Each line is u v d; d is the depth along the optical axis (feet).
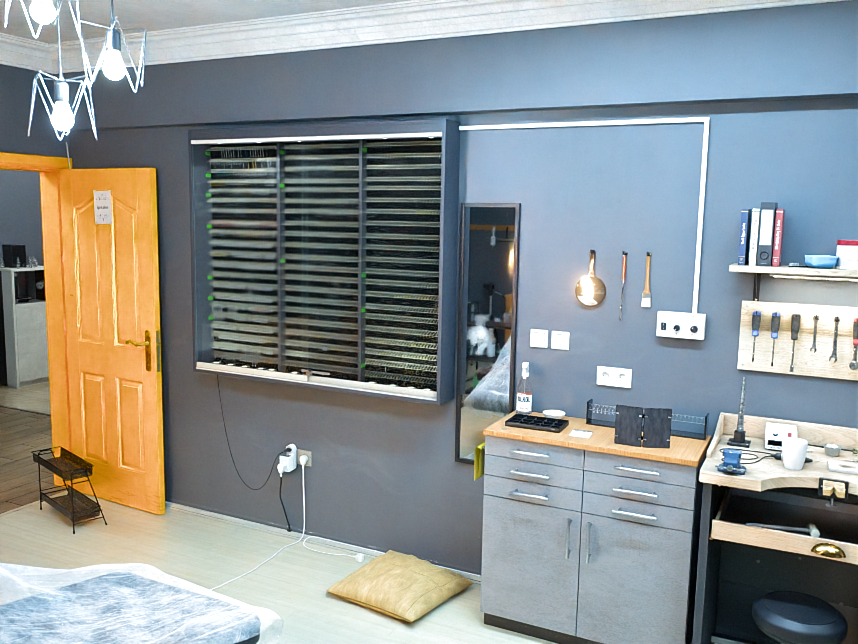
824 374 10.124
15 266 25.909
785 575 10.470
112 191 14.987
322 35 12.471
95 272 15.492
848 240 9.442
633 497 10.121
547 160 11.500
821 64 9.524
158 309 14.855
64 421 16.594
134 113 14.604
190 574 12.900
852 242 9.419
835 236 9.938
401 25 11.821
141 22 13.023
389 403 13.183
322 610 11.809
